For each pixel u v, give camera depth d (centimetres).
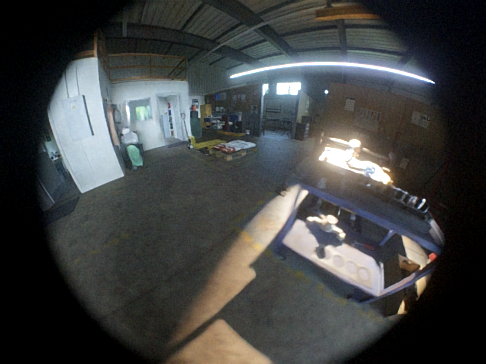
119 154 215.5
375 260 53.3
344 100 276.3
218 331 43.4
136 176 207.1
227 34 334.4
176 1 127.0
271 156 325.8
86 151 128.7
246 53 518.7
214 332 42.5
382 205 35.1
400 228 24.8
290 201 163.6
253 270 84.2
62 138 83.1
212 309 55.9
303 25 234.9
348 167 114.7
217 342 37.1
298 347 32.6
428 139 128.0
